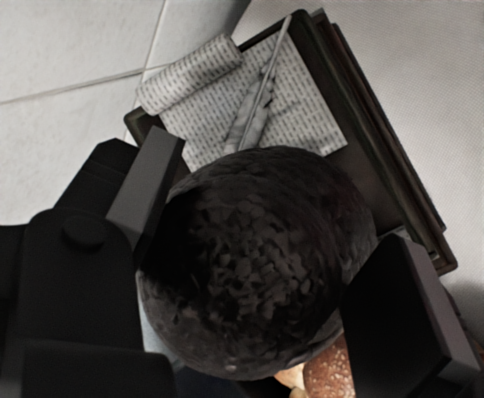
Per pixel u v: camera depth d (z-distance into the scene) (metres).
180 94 0.152
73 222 0.063
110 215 0.072
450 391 0.081
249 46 0.154
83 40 0.311
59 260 0.059
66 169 0.375
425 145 0.317
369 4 0.305
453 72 0.296
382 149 0.164
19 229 0.068
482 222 0.316
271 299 0.087
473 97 0.295
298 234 0.090
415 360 0.087
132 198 0.077
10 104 0.296
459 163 0.311
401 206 0.154
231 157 0.128
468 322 0.343
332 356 0.329
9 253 0.064
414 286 0.096
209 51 0.147
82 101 0.344
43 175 0.357
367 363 0.100
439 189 0.322
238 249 0.087
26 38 0.277
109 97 0.365
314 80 0.152
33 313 0.052
